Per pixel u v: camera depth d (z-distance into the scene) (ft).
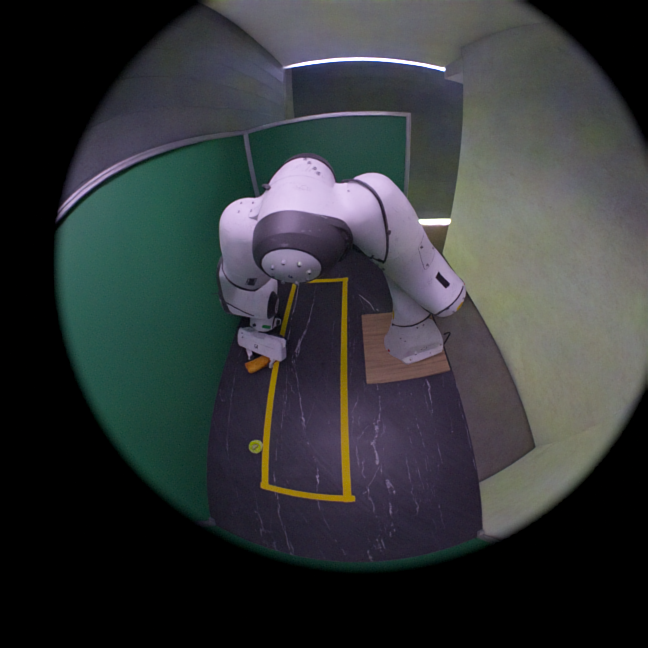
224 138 1.908
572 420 1.077
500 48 1.582
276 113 5.299
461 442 1.154
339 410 1.579
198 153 1.463
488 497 0.797
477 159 4.668
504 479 1.130
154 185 0.916
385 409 1.577
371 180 0.756
